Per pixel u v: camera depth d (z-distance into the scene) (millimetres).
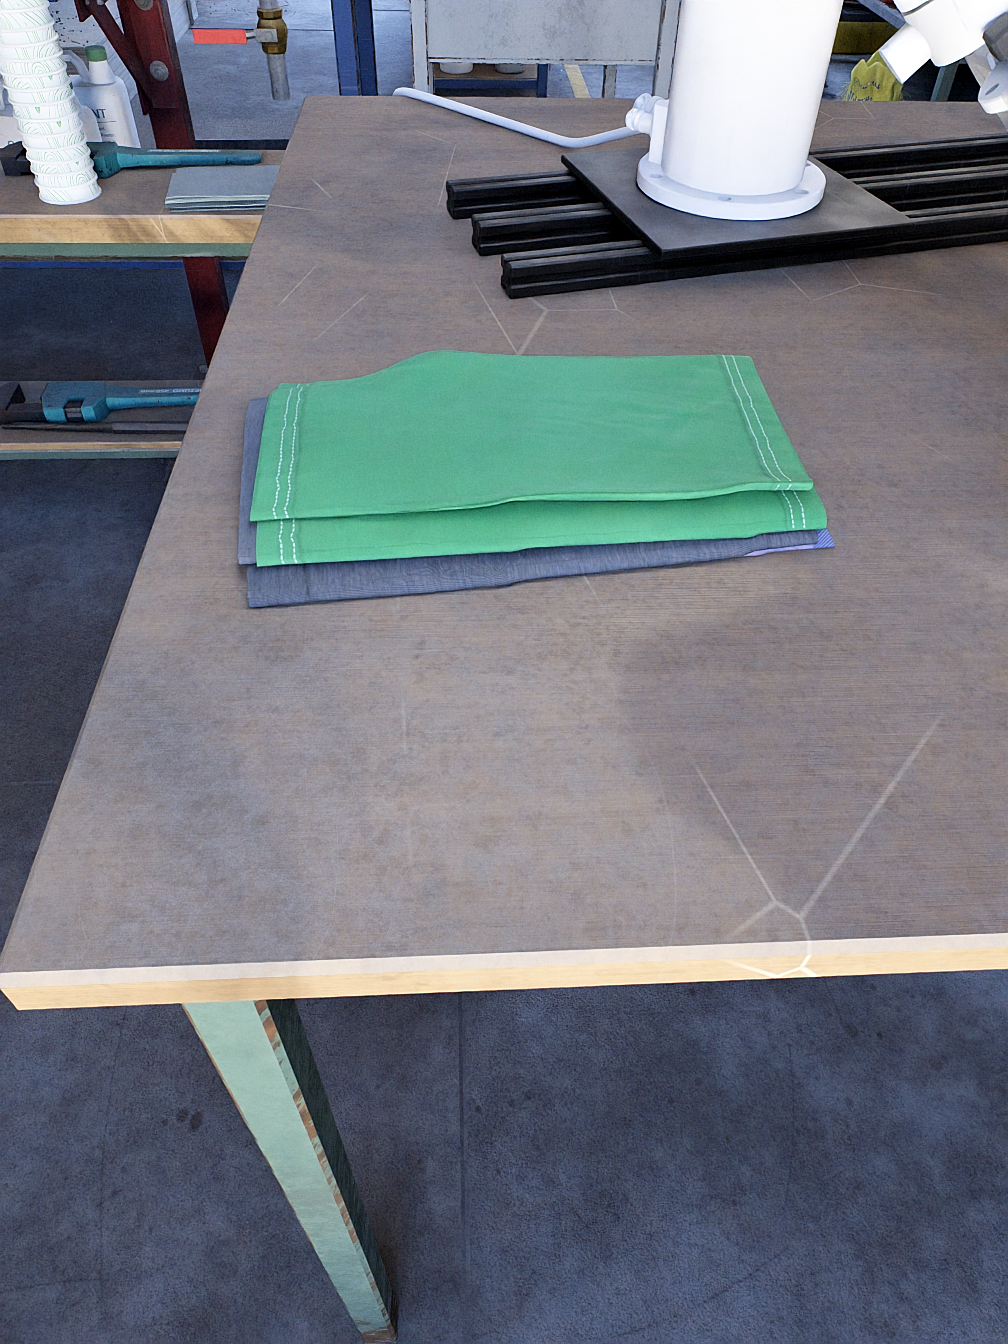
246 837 291
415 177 705
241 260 2016
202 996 268
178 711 326
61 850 286
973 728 329
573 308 555
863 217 597
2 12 1078
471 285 574
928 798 307
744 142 570
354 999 1061
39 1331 839
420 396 447
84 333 2162
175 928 268
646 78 3802
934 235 625
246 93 3529
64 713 1350
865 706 335
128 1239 890
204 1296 860
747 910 277
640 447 421
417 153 743
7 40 1100
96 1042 1020
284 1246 889
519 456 414
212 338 1902
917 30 410
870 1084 1007
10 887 1151
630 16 1603
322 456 410
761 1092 999
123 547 1618
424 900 277
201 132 3196
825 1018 1058
